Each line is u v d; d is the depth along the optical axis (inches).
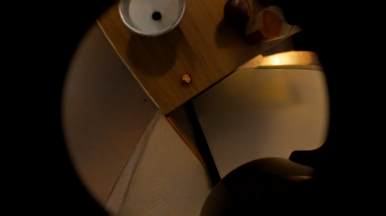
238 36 12.17
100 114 5.32
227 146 15.99
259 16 8.62
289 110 14.62
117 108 6.83
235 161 13.28
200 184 11.97
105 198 3.29
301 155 2.11
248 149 13.62
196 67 12.68
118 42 10.95
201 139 29.72
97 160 3.92
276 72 25.85
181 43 11.78
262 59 48.27
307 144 9.76
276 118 14.93
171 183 7.63
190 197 8.61
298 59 50.05
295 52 48.85
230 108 24.34
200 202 9.47
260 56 47.78
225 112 24.12
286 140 11.58
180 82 12.95
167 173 7.95
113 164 4.48
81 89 4.90
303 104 13.86
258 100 20.91
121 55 11.38
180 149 12.86
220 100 30.90
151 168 6.78
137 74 12.16
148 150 7.59
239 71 44.08
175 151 11.37
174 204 6.52
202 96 43.84
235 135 16.90
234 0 8.36
